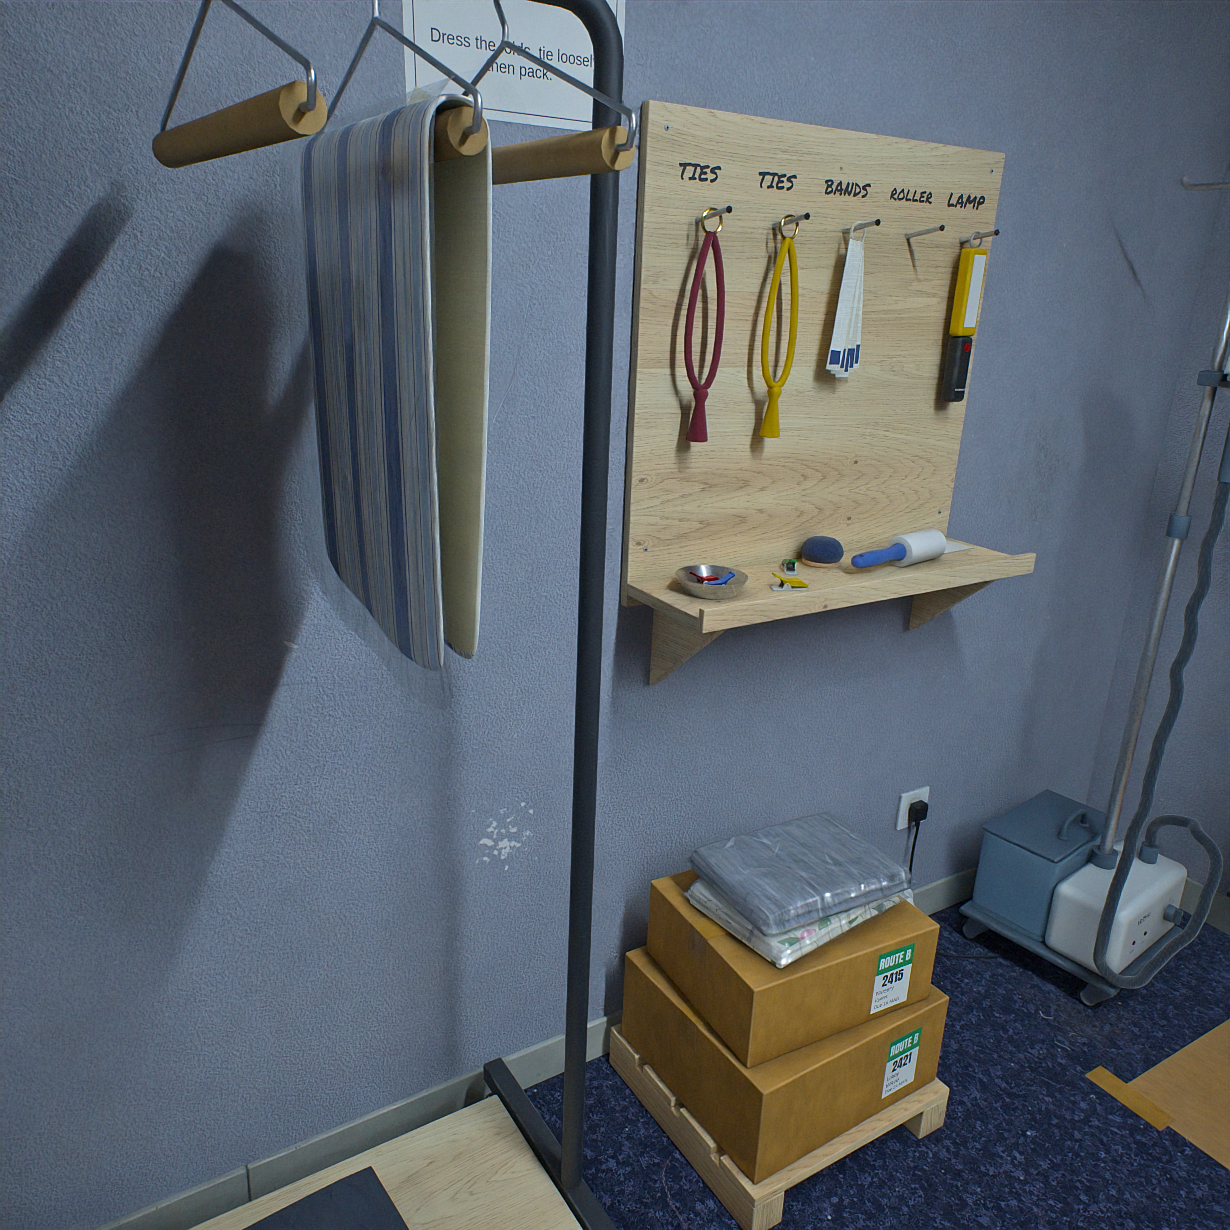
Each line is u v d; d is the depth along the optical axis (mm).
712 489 1561
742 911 1503
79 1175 1350
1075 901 1961
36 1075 1278
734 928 1540
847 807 2011
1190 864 2317
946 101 1611
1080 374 2003
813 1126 1524
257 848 1347
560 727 1562
